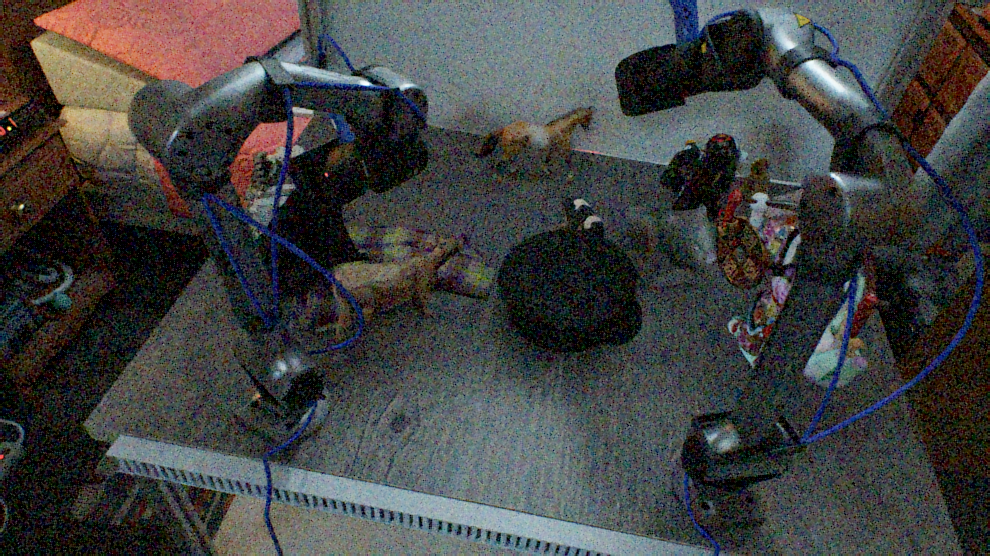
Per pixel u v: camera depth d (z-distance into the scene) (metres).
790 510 0.848
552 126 1.236
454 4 1.238
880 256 1.408
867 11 1.137
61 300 1.728
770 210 1.147
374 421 0.889
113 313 1.936
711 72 0.739
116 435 0.855
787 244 0.922
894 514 0.857
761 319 0.986
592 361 0.996
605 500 0.835
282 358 0.774
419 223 1.193
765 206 0.953
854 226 0.529
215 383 0.911
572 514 0.818
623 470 0.868
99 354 1.829
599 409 0.934
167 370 0.920
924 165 0.574
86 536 1.478
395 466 0.844
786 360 0.656
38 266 1.834
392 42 1.317
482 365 0.973
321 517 1.318
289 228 0.989
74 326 1.752
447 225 1.196
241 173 1.679
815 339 0.635
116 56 1.571
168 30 1.637
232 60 1.677
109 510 1.519
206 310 1.004
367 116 0.677
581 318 0.940
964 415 1.614
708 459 0.745
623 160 1.398
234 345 0.815
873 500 0.869
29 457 1.599
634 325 1.050
